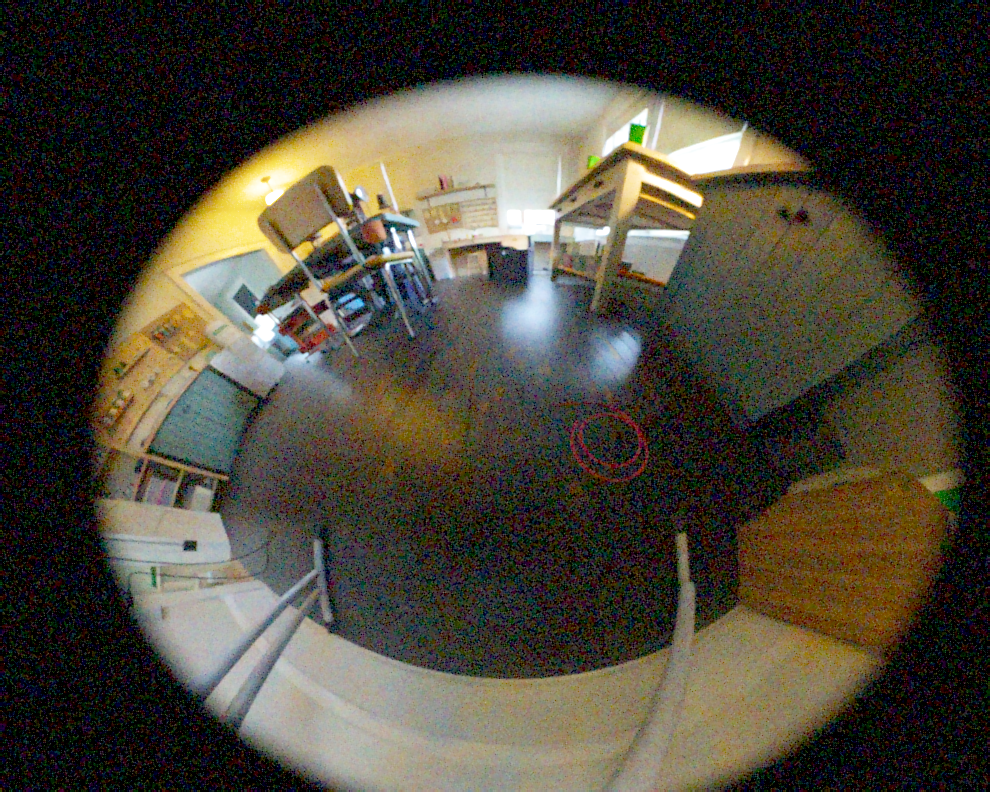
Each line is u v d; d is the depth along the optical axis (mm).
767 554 136
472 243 1133
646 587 221
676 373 470
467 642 178
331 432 390
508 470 332
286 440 394
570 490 314
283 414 489
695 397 422
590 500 305
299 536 237
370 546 257
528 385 422
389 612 192
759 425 322
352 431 385
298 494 294
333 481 318
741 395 305
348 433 383
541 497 310
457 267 1743
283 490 294
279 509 261
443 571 249
